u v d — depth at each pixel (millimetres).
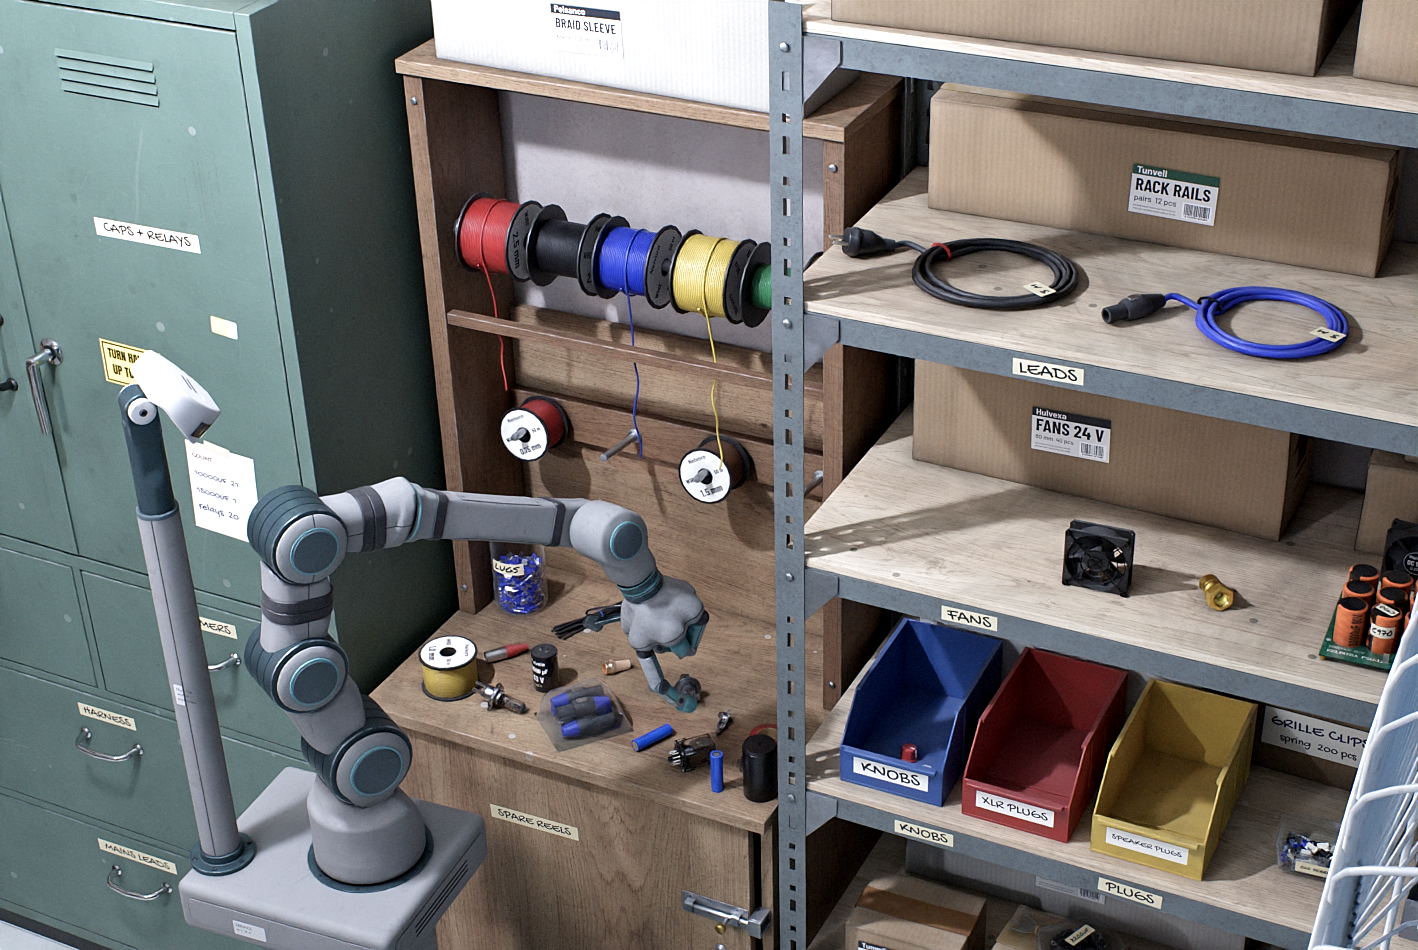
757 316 3060
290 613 2653
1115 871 2841
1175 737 3023
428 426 3412
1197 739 3008
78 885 3972
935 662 3155
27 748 3831
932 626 3125
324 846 2864
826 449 3059
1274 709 2958
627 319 3377
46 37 2972
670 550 3531
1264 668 2583
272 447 3164
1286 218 2648
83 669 3641
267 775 3551
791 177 2546
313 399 3108
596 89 2931
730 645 3457
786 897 3143
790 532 2808
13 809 3948
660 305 3117
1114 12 2296
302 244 3003
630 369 3385
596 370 3417
